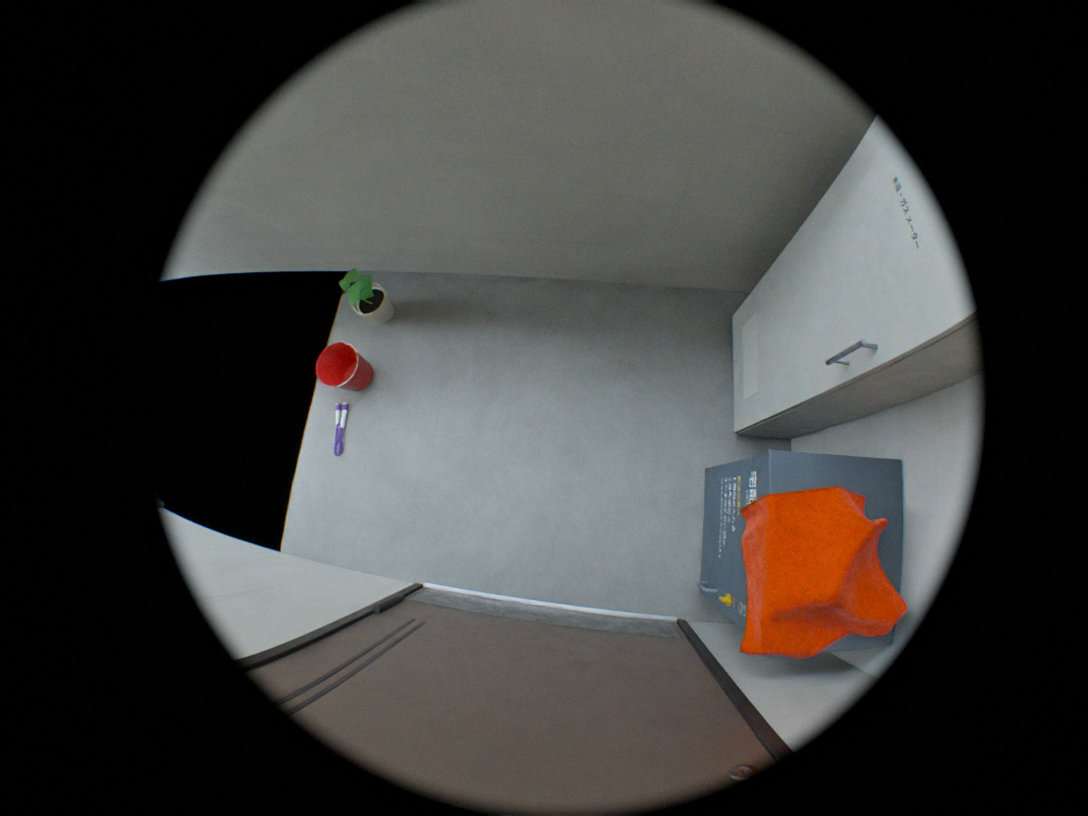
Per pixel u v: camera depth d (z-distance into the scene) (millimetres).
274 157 928
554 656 803
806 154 786
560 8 559
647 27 578
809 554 670
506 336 1424
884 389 675
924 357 514
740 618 799
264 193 1080
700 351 1357
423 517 1269
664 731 535
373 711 491
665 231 1138
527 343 1411
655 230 1140
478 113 802
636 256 1280
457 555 1229
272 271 1598
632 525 1218
